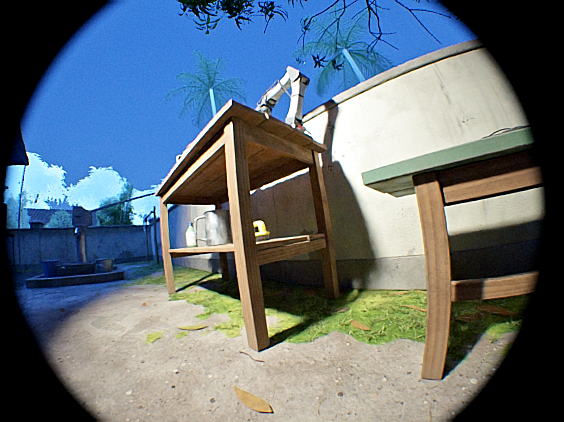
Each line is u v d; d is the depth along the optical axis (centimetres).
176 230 298.5
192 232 122.6
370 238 84.8
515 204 39.4
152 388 29.9
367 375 30.9
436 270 25.5
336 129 95.8
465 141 52.8
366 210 86.1
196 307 90.2
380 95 76.9
